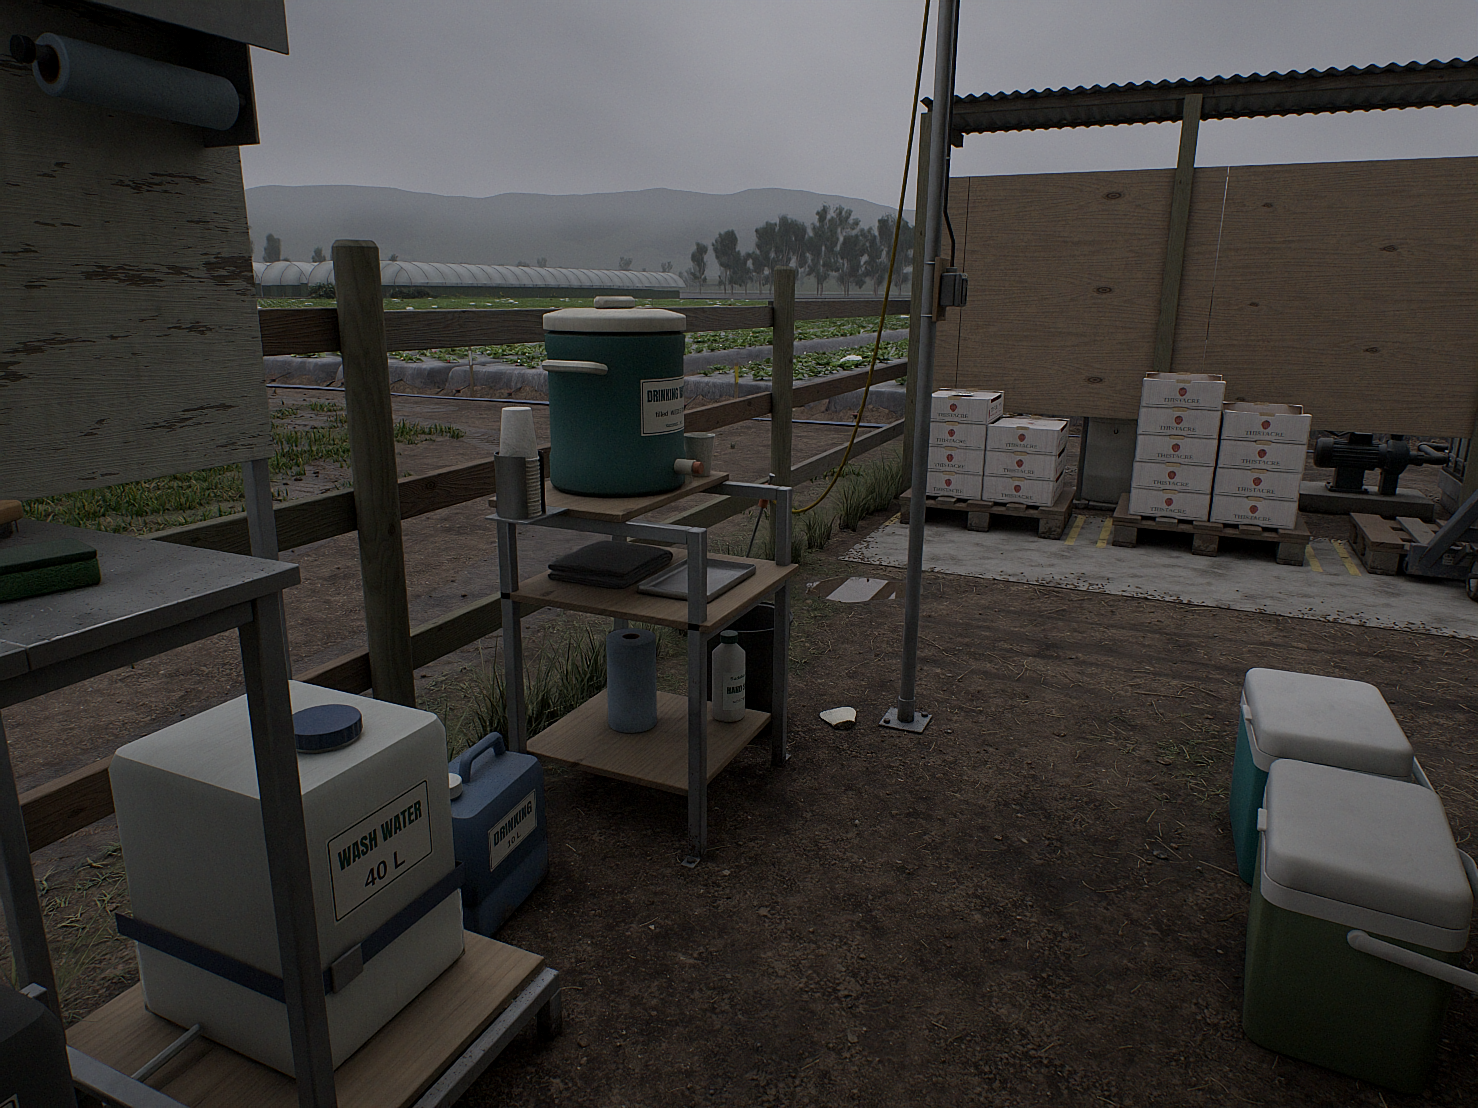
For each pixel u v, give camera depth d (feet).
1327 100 15.717
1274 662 10.148
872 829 6.926
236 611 2.952
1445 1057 4.892
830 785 7.538
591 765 6.866
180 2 3.715
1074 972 5.484
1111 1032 5.037
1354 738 5.906
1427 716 8.873
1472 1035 5.041
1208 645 10.642
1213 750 8.170
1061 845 6.742
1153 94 15.263
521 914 5.941
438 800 4.614
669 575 7.076
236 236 4.624
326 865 4.008
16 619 2.532
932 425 15.705
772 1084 4.692
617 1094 4.621
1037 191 16.123
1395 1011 4.580
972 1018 5.123
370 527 6.433
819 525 14.602
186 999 4.358
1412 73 13.869
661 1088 4.656
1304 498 17.275
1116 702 9.122
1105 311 16.103
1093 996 5.298
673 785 6.599
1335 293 14.707
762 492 7.342
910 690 8.531
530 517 5.999
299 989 3.362
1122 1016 5.153
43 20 3.763
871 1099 4.603
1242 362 15.434
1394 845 4.755
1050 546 14.689
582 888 6.207
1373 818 5.000
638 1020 5.087
